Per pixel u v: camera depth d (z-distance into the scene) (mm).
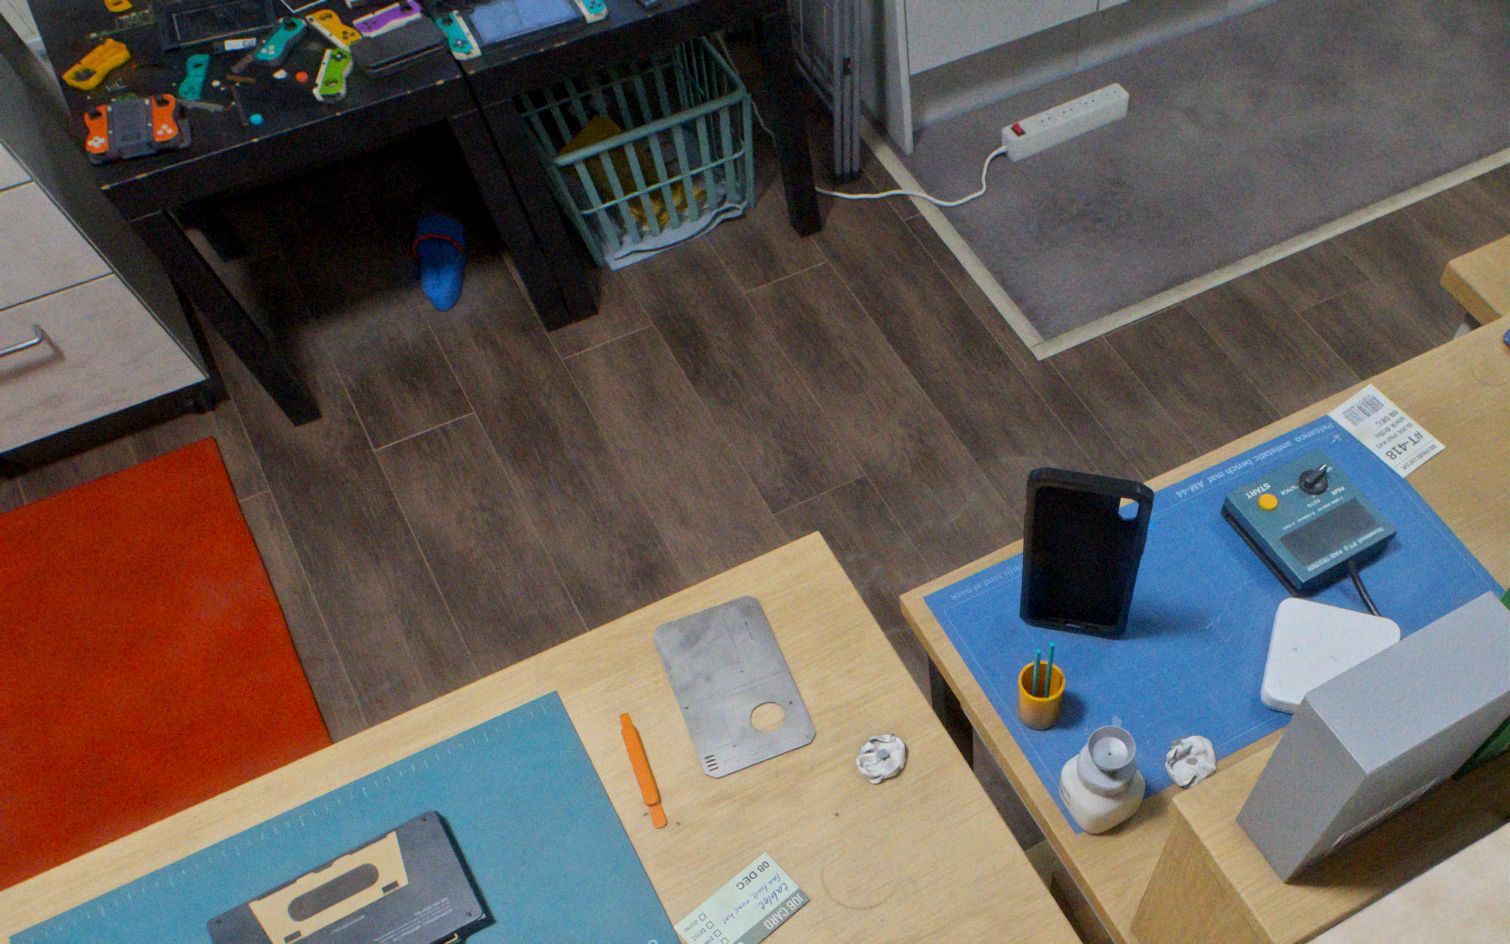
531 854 780
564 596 1762
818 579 882
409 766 805
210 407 1879
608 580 1776
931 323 2017
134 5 1618
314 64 1575
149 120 1483
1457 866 459
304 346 1958
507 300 2014
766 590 876
